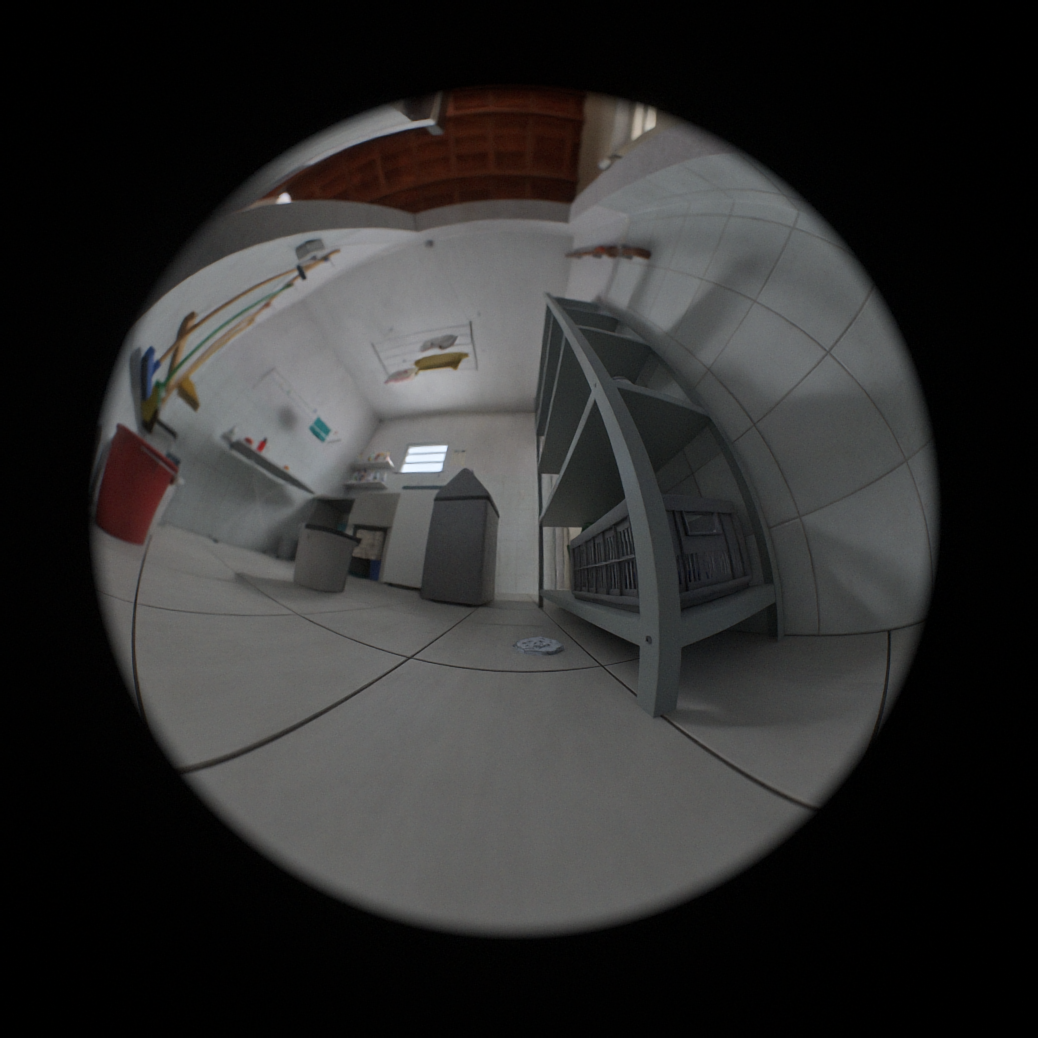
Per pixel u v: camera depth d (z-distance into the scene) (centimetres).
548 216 37.9
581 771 5.8
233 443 54.9
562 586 188.3
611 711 12.1
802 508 10.4
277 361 79.4
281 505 124.7
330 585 53.7
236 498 70.5
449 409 286.3
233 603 11.5
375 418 279.4
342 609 38.3
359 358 171.4
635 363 47.8
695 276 15.3
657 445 38.8
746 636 15.9
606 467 50.5
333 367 159.0
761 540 17.6
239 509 74.1
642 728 8.5
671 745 5.6
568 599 45.4
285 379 97.9
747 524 21.5
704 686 10.6
